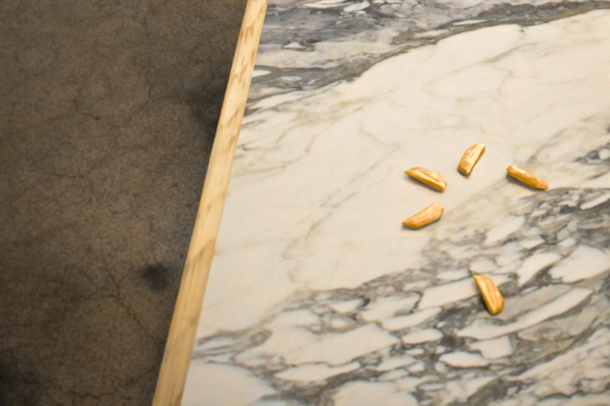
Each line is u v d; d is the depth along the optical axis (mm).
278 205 615
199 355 551
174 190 1899
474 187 625
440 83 680
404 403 534
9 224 1848
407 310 570
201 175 1922
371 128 655
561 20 719
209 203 618
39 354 1683
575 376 544
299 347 555
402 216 611
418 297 575
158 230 1841
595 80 682
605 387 540
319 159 638
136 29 2171
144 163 1940
